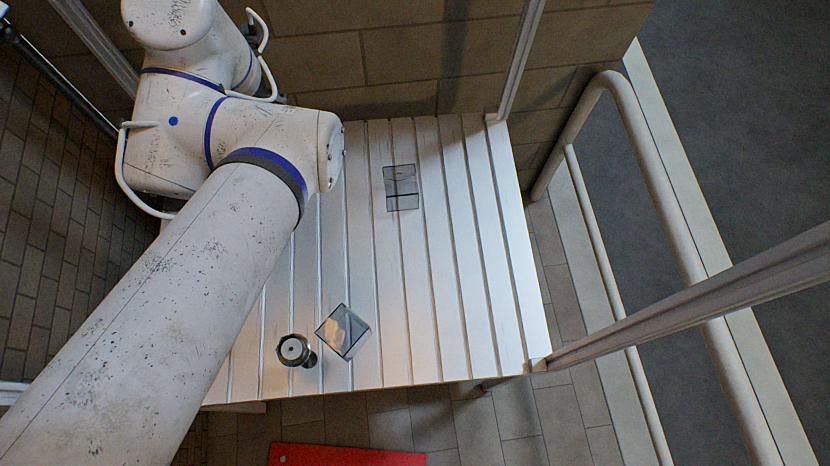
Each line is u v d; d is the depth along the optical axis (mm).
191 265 351
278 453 1563
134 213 1297
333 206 1082
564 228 1909
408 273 1021
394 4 1006
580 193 1485
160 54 519
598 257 1405
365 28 1055
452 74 1236
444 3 1022
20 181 904
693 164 2175
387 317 983
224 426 1604
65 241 1008
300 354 809
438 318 983
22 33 951
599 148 2203
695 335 1867
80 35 829
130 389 280
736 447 1711
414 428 1609
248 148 474
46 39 971
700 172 2159
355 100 1279
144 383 287
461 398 1649
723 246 2016
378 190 1100
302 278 1013
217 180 432
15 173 894
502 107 1134
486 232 1061
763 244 2024
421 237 1055
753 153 2203
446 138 1159
